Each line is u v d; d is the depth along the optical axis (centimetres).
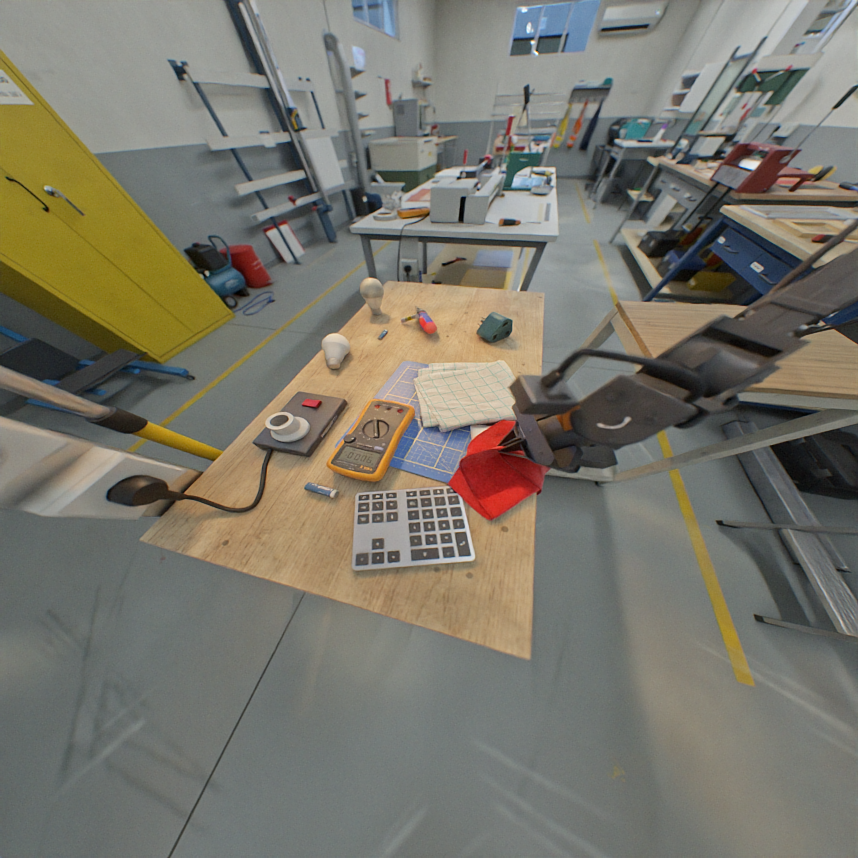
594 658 82.7
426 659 83.4
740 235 135.2
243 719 75.9
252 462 38.8
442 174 209.4
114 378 180.0
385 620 90.1
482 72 545.0
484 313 66.1
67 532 112.2
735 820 63.4
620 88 525.6
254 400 162.7
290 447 38.0
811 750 70.0
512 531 31.6
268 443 38.6
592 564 99.8
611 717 74.6
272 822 64.7
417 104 440.1
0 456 18.2
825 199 143.7
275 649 85.8
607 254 312.8
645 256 262.5
